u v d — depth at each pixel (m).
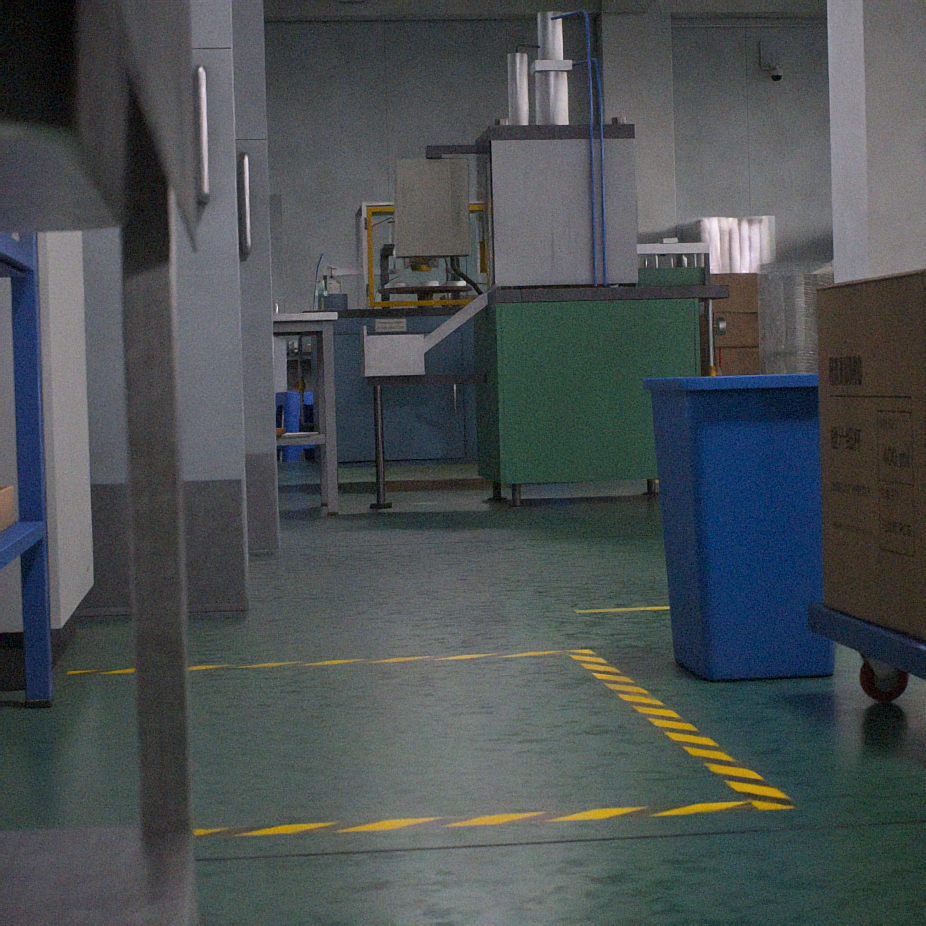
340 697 3.328
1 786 2.645
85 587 4.060
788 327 12.295
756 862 2.123
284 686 3.466
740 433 3.341
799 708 3.088
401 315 9.935
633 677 3.457
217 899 2.032
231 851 2.242
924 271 2.621
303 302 19.202
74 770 2.746
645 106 19.179
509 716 3.094
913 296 2.660
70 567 3.724
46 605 3.294
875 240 10.898
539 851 2.203
